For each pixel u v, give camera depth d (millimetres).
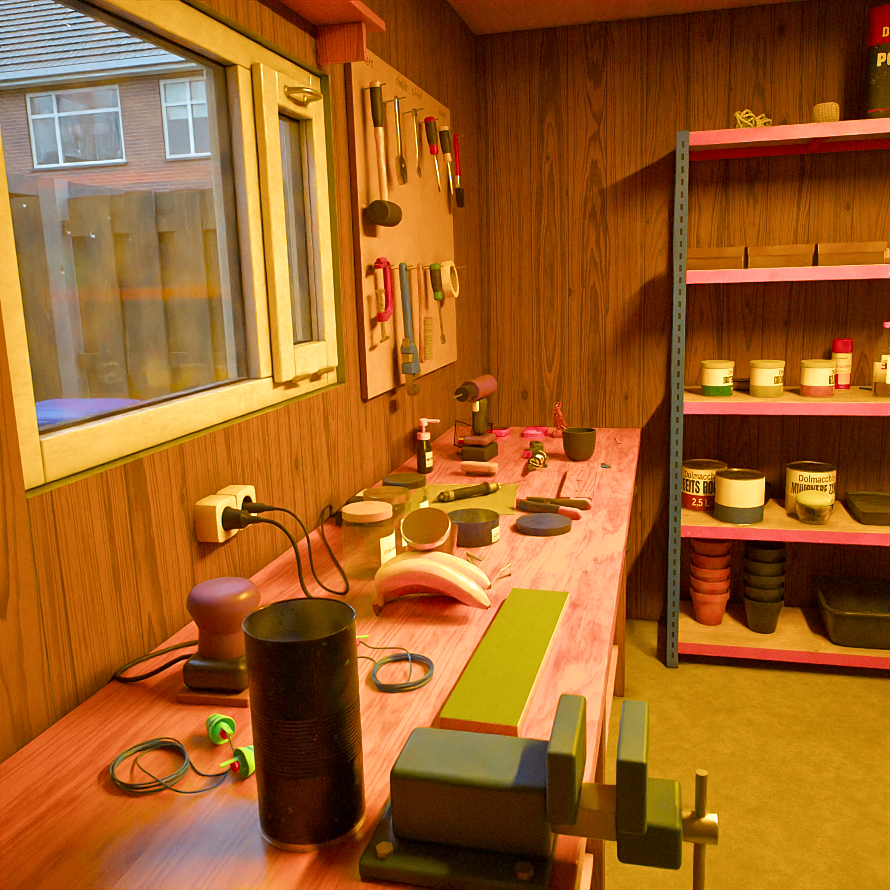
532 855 703
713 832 689
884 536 2709
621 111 3039
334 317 1816
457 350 2921
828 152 2901
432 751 748
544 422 3326
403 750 753
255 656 728
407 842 734
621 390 3228
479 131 3175
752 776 2320
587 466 2199
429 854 718
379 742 923
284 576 1453
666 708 2694
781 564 2918
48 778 876
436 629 1214
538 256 3209
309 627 814
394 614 1273
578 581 1384
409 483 1601
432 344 2534
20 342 958
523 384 3318
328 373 1846
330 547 1602
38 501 962
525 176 3165
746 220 3006
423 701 1009
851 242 2646
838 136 2760
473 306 3157
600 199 3114
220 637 1022
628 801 661
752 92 2923
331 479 1819
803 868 1960
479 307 3261
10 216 941
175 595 1238
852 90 2848
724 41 2914
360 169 1911
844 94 2856
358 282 1936
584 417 3283
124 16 1163
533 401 3321
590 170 3104
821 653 2829
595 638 1167
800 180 2939
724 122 2963
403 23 2264
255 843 764
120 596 1112
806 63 2866
